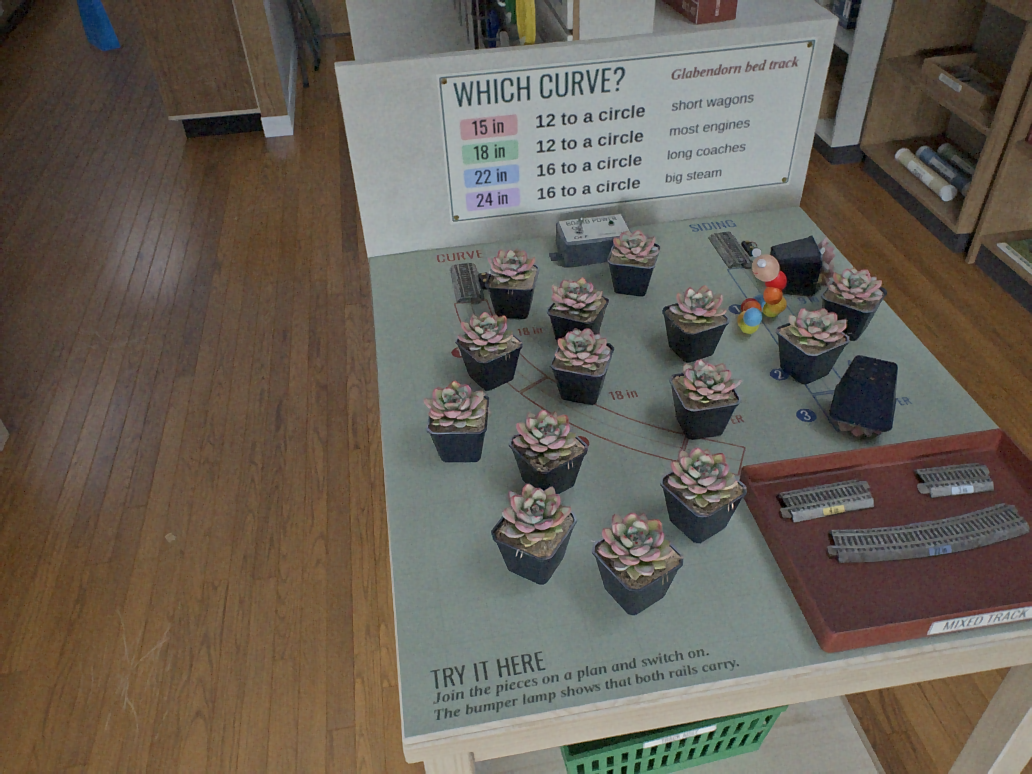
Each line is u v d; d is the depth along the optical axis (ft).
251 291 9.745
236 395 8.343
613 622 2.993
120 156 12.577
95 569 6.771
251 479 7.465
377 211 4.756
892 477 3.461
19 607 6.523
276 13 13.493
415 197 4.742
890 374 3.503
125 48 16.166
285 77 13.455
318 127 13.194
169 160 12.435
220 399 8.305
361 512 7.129
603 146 4.738
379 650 6.122
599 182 4.874
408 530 3.341
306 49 15.900
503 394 3.949
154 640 6.255
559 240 4.811
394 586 3.140
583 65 4.433
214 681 5.984
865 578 3.090
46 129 13.380
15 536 7.062
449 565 3.205
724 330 4.271
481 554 3.240
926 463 3.515
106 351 8.955
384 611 6.373
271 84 12.502
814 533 3.253
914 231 10.278
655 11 4.714
